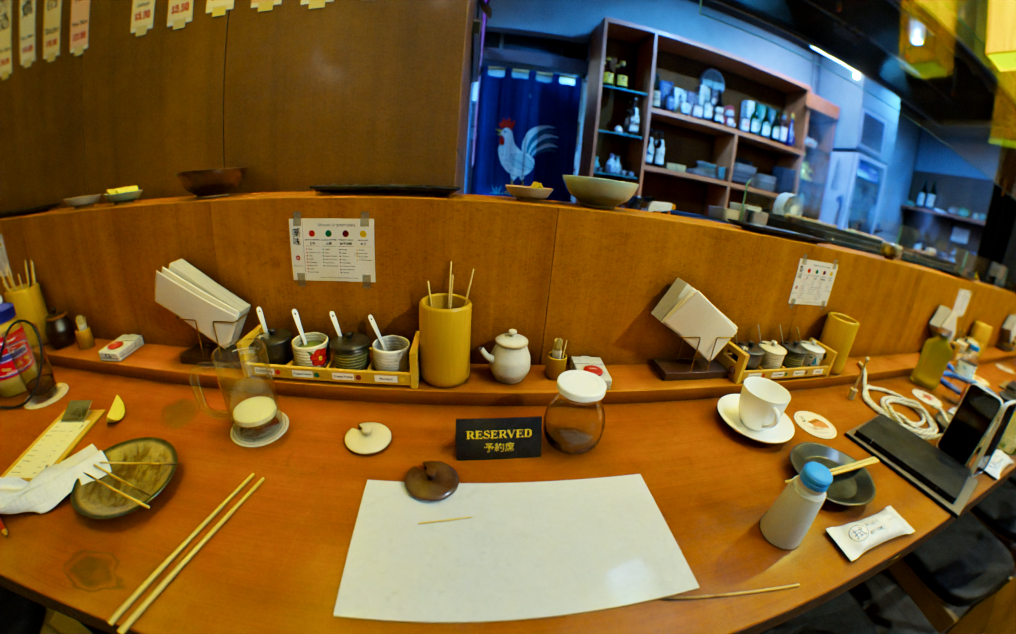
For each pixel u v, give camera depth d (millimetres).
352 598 271
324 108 639
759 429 547
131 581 209
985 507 567
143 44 499
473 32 915
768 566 315
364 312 619
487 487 432
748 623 256
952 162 2587
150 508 292
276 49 575
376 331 606
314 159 674
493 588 303
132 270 523
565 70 2545
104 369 491
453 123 687
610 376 674
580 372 517
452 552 338
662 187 2932
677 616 274
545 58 2465
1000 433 357
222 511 324
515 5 2287
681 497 428
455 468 462
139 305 549
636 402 642
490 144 2721
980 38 663
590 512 403
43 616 260
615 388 634
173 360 544
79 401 381
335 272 586
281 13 547
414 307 627
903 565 535
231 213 523
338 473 422
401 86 646
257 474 390
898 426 524
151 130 578
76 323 534
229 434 443
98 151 561
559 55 2594
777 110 2522
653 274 657
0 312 325
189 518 301
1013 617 162
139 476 318
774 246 666
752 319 724
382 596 279
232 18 529
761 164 2935
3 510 186
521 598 295
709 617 269
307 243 562
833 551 317
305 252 567
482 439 484
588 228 612
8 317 342
